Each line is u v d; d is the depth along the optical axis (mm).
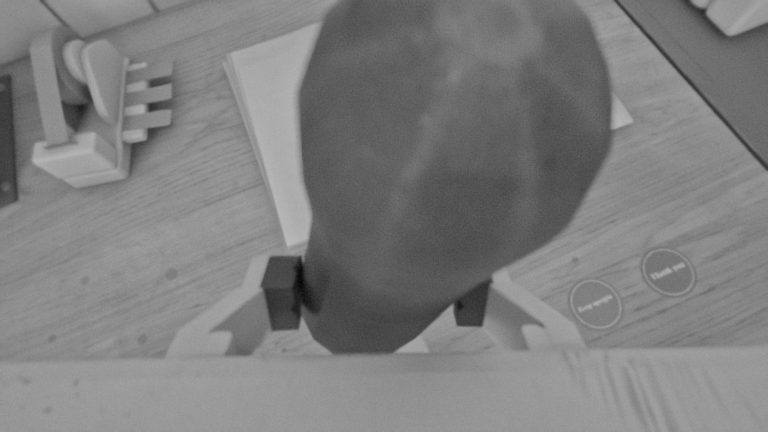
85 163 412
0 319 400
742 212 387
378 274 62
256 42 512
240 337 119
